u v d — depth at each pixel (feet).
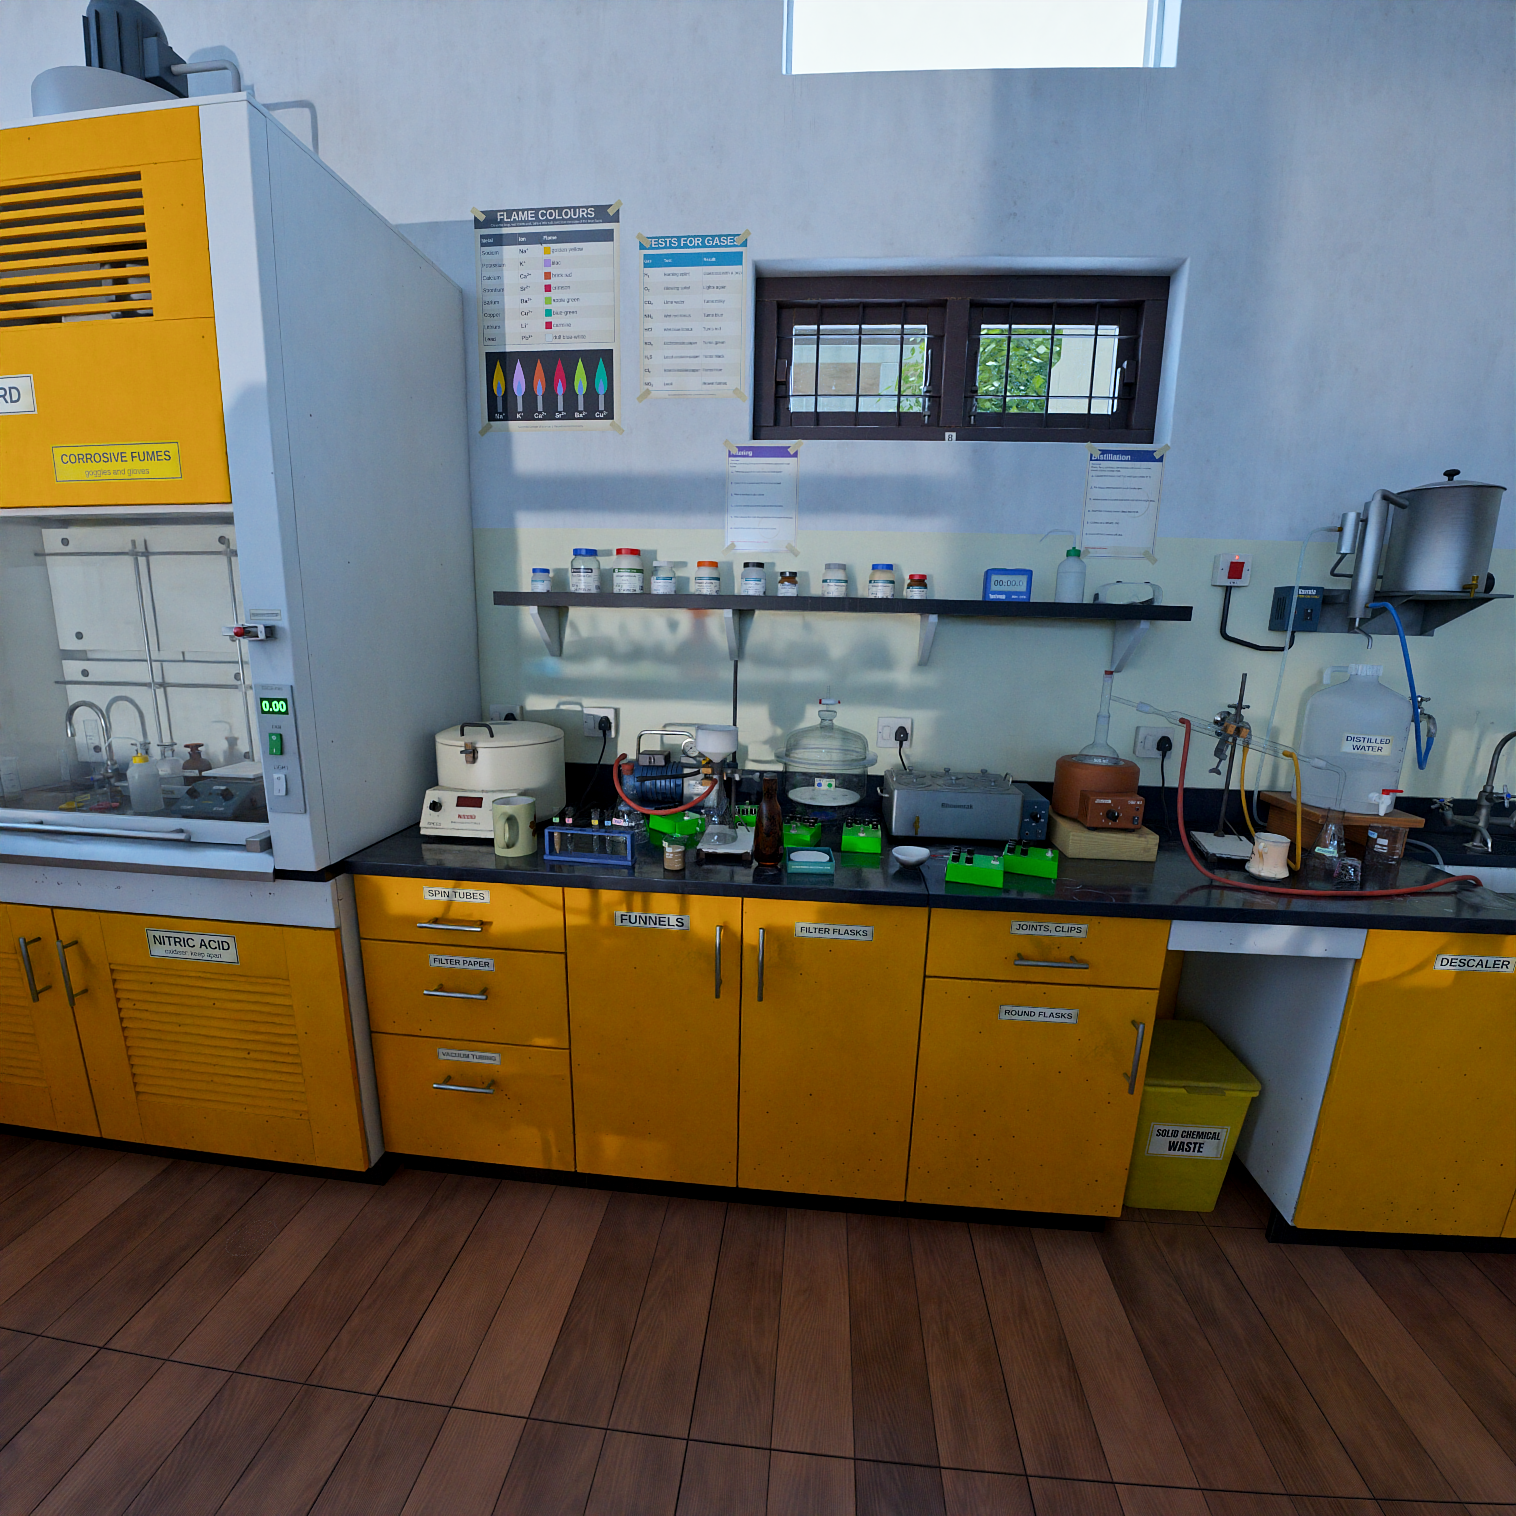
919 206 5.994
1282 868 5.107
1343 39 5.431
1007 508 6.435
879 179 5.979
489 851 5.450
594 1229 5.530
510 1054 5.466
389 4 6.021
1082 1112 5.120
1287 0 5.413
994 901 4.769
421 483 5.989
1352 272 5.778
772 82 5.896
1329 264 5.783
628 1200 5.828
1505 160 5.488
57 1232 5.233
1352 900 4.789
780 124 5.959
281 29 6.137
